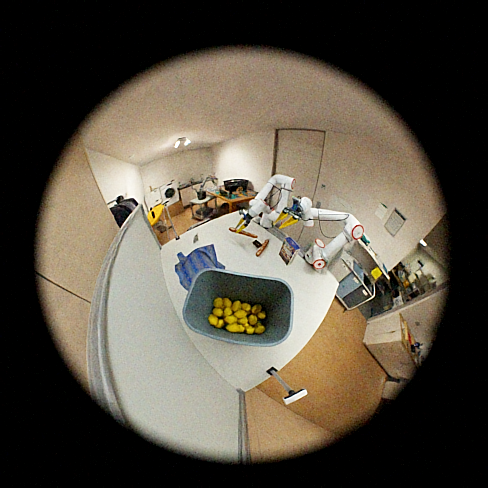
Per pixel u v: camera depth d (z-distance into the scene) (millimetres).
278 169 1526
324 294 673
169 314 450
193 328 244
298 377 470
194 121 398
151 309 296
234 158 2062
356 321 793
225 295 567
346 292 1004
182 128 474
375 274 499
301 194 1506
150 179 1787
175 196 2626
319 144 541
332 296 645
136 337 101
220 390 147
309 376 424
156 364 85
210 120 479
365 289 634
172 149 1255
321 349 718
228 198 1860
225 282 448
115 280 133
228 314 499
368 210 497
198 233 1133
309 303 642
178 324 469
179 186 2693
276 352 418
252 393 282
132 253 319
